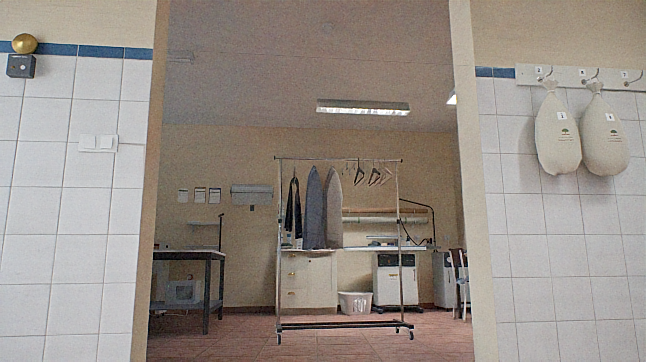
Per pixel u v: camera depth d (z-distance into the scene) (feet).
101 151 6.272
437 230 21.927
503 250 6.802
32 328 5.727
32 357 5.661
